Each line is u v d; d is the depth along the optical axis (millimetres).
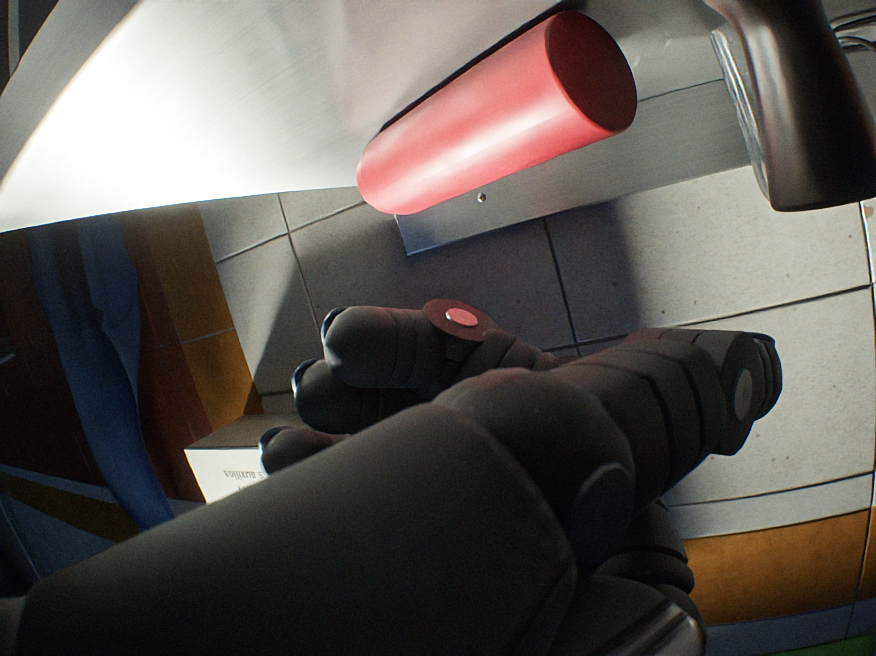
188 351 776
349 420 130
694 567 491
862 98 83
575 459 52
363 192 303
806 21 83
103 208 238
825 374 387
